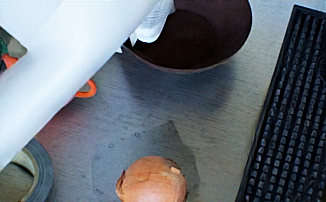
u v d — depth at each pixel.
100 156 0.868
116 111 0.905
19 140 0.356
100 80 0.930
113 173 0.856
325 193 0.846
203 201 0.841
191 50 0.961
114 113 0.903
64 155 0.867
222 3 0.980
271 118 0.892
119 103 0.912
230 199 0.844
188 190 0.847
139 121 0.898
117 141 0.880
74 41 0.340
